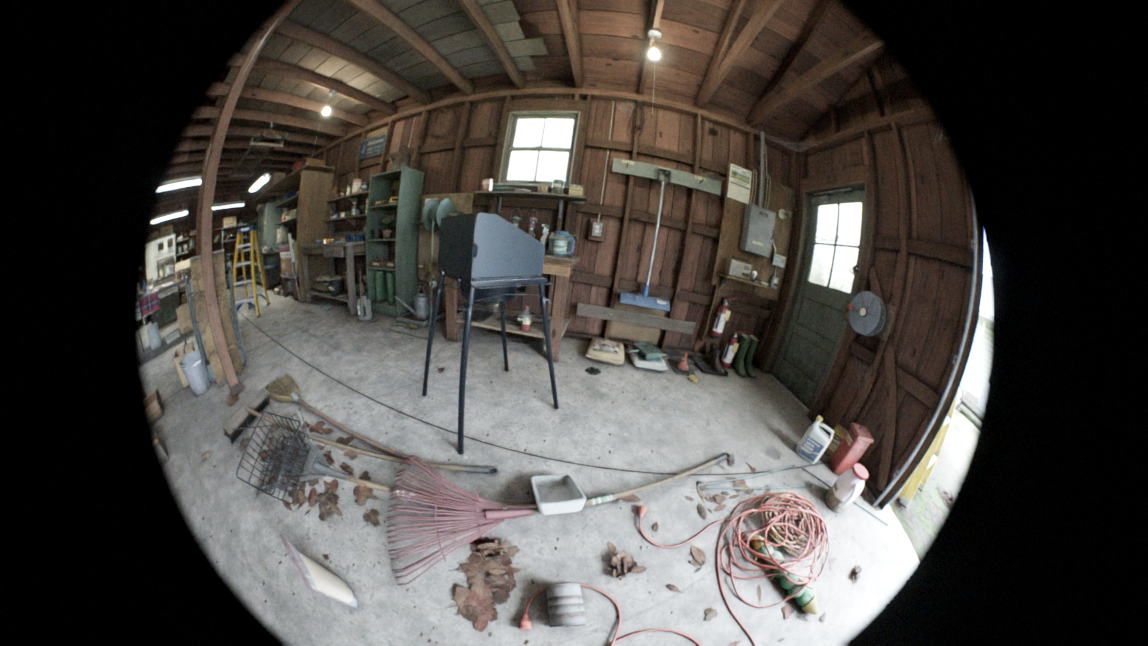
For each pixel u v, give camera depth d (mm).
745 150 1691
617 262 2222
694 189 1872
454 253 931
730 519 675
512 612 369
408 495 596
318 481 541
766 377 2036
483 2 613
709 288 2215
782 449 1047
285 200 2159
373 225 2148
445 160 2169
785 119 1282
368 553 398
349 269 2023
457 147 2029
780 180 1702
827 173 1117
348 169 2258
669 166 1916
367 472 700
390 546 461
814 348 1513
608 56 1352
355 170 2212
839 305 1233
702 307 2285
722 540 594
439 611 312
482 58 1308
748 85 1145
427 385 1389
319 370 1200
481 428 1142
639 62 1350
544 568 534
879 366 733
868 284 886
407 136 2098
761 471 915
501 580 468
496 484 844
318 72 659
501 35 1017
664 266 2227
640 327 2440
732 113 1558
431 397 1289
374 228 2176
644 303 2106
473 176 2200
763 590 323
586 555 593
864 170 678
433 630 243
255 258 2901
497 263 896
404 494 593
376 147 2085
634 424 1318
